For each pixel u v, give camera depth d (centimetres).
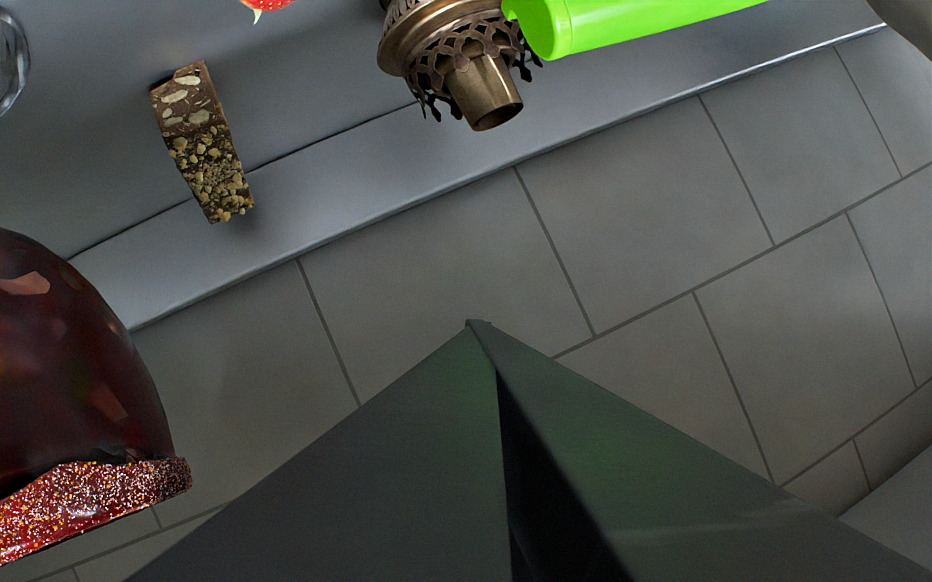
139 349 42.1
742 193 47.3
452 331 44.1
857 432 45.5
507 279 44.9
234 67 30.4
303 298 43.6
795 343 46.0
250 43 29.1
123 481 15.1
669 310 45.5
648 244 46.1
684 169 47.2
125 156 32.9
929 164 49.7
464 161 43.8
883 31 51.4
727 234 46.7
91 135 29.3
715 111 48.2
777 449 44.8
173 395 41.9
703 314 45.7
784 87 49.1
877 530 37.2
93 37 22.9
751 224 47.0
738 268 46.4
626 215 46.3
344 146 43.3
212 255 41.6
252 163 41.8
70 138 28.5
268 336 43.0
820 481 44.7
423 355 43.7
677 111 47.8
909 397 46.3
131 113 29.5
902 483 41.2
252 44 29.3
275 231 42.2
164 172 37.0
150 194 38.6
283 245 42.1
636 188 46.6
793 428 45.1
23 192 30.4
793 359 45.8
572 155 46.6
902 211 48.6
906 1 35.2
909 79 50.8
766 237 47.0
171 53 26.8
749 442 44.7
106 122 29.0
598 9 20.0
